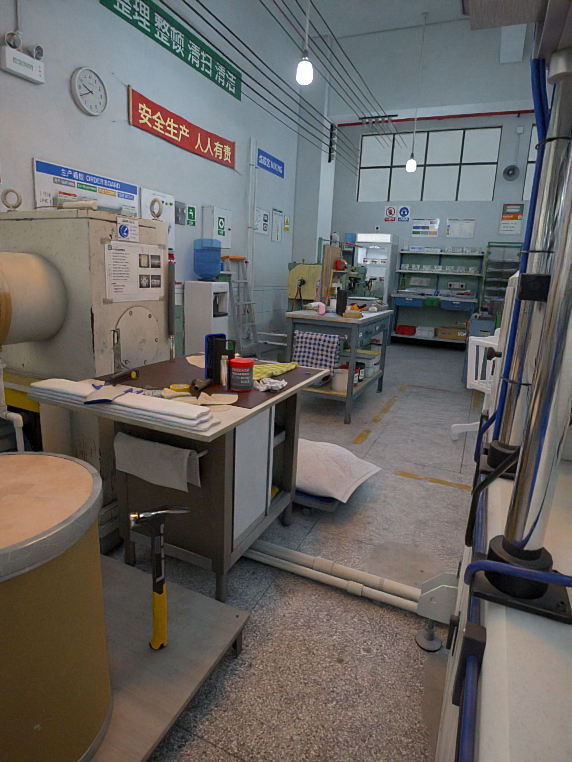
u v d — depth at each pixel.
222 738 1.048
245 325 5.081
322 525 1.996
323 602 1.521
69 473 0.906
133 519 1.022
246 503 1.539
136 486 1.536
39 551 0.683
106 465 1.692
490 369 3.083
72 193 3.062
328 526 1.991
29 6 2.591
